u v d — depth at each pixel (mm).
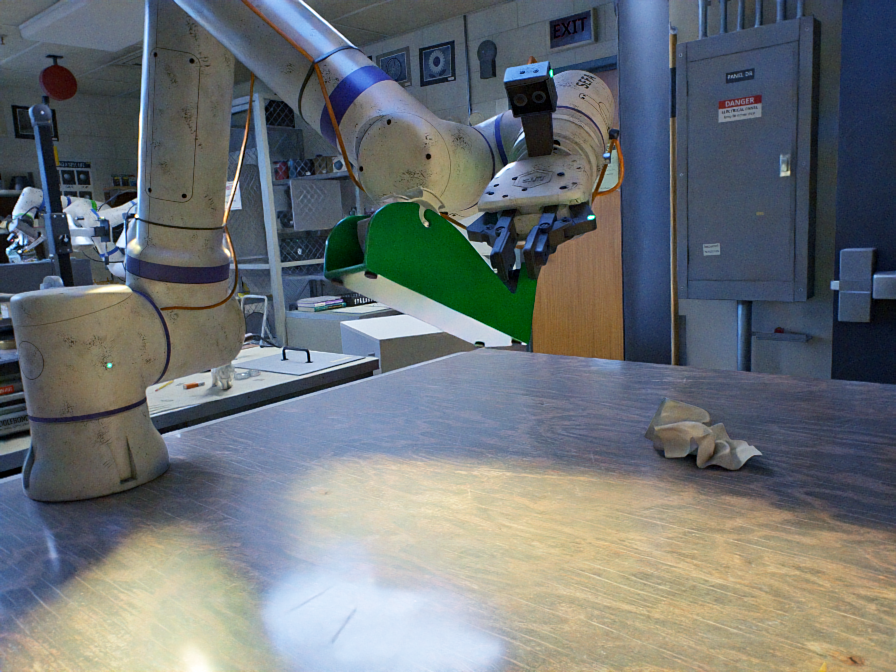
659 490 887
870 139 1837
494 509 860
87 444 987
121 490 1000
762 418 1156
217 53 1037
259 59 783
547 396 1381
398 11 4568
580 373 1562
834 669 531
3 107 6013
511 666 558
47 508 957
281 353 2648
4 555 819
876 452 972
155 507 936
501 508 862
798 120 1948
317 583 708
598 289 4525
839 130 1878
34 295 959
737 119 2048
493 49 4596
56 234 2642
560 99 774
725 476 920
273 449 1153
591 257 4520
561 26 4251
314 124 778
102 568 770
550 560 725
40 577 759
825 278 2056
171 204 1071
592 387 1430
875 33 1793
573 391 1408
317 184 4761
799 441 1035
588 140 729
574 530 790
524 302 609
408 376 1641
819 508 808
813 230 2032
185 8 838
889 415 1131
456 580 696
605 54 4156
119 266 4745
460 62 4835
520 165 710
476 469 1002
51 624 663
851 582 649
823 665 528
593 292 4552
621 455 1022
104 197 6670
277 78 778
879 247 1864
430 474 994
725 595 640
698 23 2166
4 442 1690
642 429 1137
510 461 1026
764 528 767
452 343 2694
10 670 595
